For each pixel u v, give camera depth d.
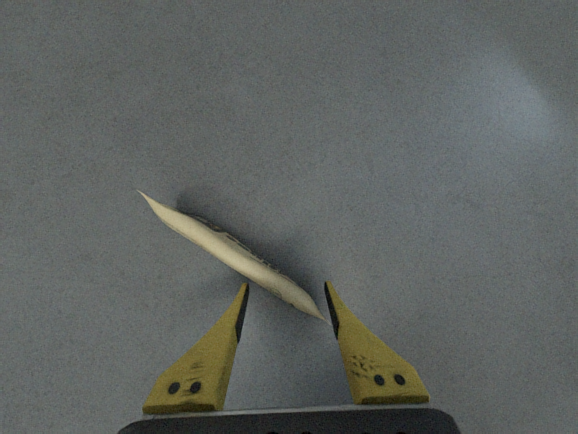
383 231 0.214
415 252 0.215
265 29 0.220
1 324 0.187
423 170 0.221
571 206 0.229
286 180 0.211
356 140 0.219
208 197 0.205
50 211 0.195
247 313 0.200
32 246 0.192
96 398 0.188
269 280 0.146
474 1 0.238
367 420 0.078
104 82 0.206
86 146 0.201
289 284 0.150
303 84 0.219
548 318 0.219
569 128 0.235
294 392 0.198
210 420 0.079
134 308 0.194
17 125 0.198
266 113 0.214
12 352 0.186
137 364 0.191
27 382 0.185
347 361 0.110
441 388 0.208
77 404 0.186
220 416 0.080
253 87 0.215
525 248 0.223
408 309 0.211
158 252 0.199
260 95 0.215
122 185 0.201
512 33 0.238
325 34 0.224
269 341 0.200
